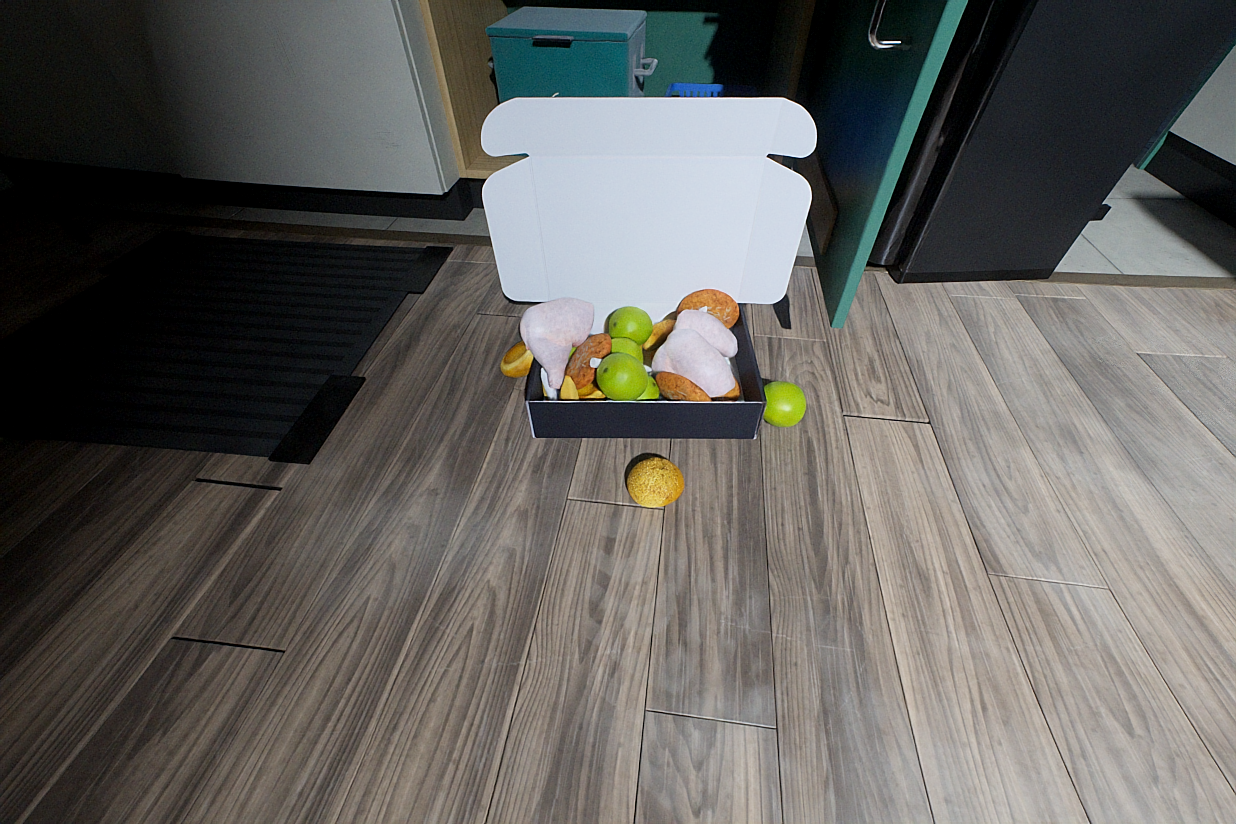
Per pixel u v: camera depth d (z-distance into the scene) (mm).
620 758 479
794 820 448
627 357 675
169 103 1055
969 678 527
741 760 478
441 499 680
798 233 728
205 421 771
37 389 818
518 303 991
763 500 684
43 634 564
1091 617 572
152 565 616
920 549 628
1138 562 618
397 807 455
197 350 885
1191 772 479
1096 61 771
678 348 735
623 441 750
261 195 1250
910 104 530
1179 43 765
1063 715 506
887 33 617
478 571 610
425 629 562
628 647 549
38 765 485
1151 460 724
